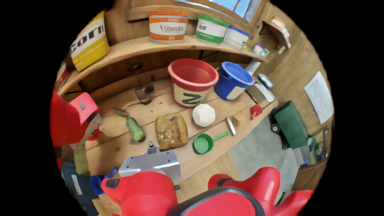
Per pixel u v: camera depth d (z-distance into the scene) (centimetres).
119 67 34.0
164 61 47.1
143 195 7.3
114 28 16.0
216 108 54.0
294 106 132.9
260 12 23.4
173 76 31.3
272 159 143.3
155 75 50.8
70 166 23.5
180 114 42.8
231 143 44.8
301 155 173.1
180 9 21.2
